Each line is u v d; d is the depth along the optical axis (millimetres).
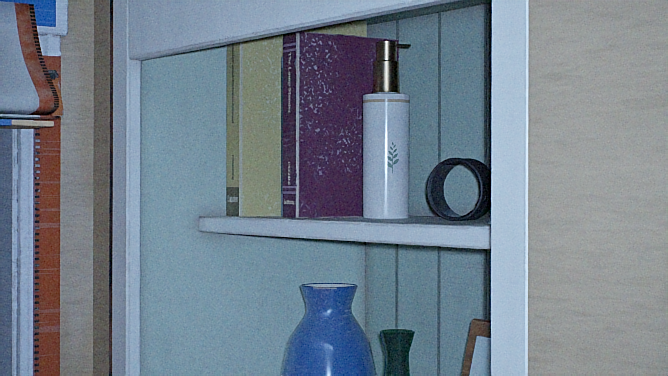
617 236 894
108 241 1606
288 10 1258
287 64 1553
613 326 897
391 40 1612
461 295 1616
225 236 1668
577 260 926
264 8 1296
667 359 856
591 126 915
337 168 1568
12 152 1588
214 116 1659
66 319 1626
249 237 1687
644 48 874
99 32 1631
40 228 1580
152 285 1612
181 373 1633
